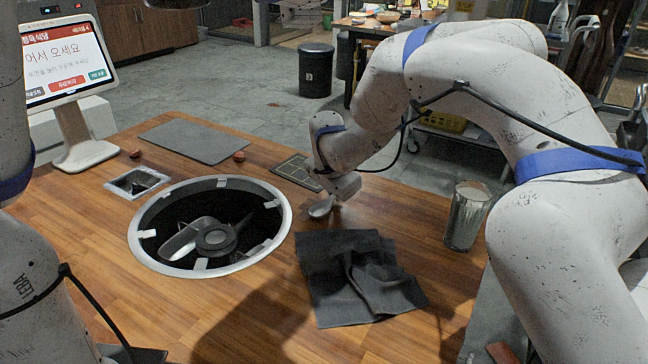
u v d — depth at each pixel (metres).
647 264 0.318
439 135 2.461
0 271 0.312
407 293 0.723
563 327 0.267
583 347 0.258
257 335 0.642
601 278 0.246
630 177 0.301
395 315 0.683
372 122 0.586
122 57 4.108
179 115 1.401
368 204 0.964
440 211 0.945
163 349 0.615
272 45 5.130
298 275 0.758
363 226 0.891
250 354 0.612
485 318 1.517
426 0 3.547
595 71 2.531
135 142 1.216
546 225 0.265
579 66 2.552
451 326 0.665
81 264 0.767
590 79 2.572
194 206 1.067
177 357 0.604
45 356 0.380
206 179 1.039
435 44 0.371
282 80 3.920
